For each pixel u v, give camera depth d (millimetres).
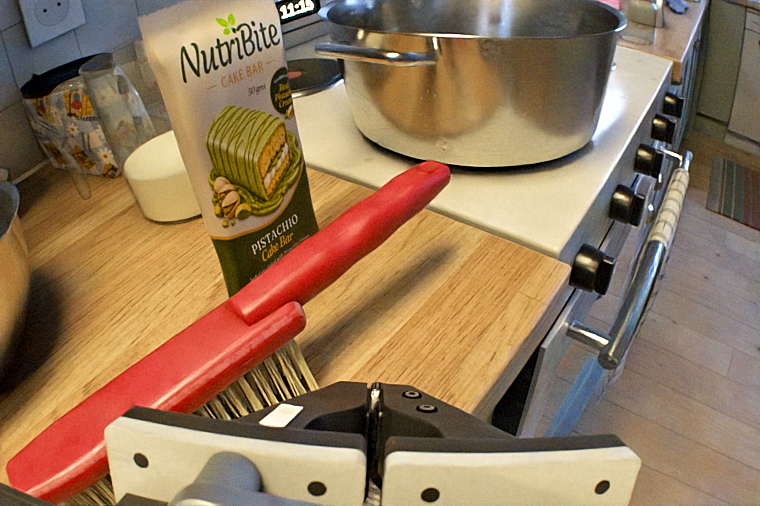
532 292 291
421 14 532
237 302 213
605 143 427
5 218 302
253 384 238
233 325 210
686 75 1339
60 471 157
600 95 369
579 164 400
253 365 209
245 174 245
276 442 72
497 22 527
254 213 258
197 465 69
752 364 1139
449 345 268
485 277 306
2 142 493
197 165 224
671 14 956
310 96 578
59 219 431
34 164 543
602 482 67
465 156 382
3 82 463
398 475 68
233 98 219
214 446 68
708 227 1658
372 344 275
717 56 1912
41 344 297
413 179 261
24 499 66
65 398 259
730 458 938
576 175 387
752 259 1480
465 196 377
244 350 203
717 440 991
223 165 232
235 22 209
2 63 451
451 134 370
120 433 69
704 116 2212
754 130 1953
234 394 216
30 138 525
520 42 302
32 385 267
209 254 355
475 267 314
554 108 346
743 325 1259
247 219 256
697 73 1992
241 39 212
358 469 68
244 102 226
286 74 238
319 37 813
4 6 417
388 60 299
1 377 260
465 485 67
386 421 121
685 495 905
